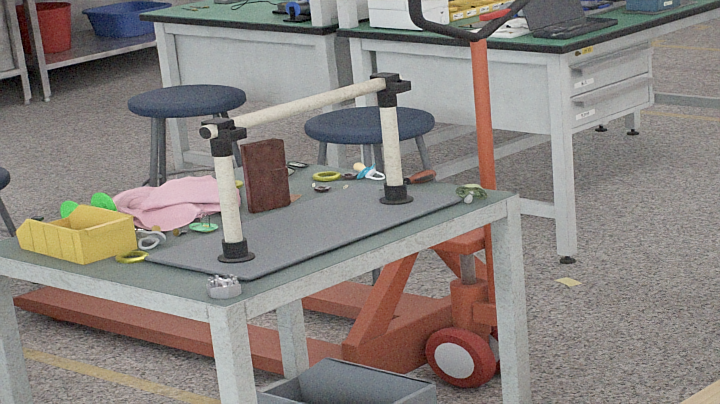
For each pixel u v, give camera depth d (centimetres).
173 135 542.6
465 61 461.5
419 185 312.1
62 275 273.7
